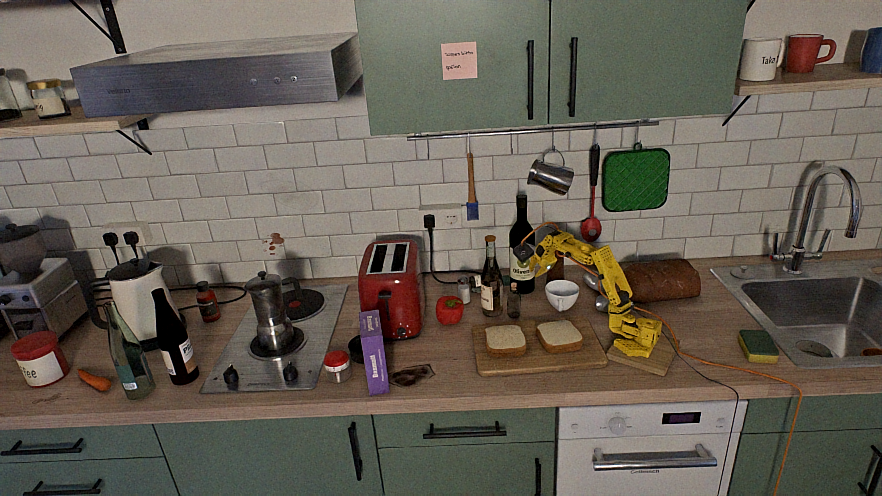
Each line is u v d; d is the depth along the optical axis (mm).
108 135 1659
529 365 1351
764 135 1632
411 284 1446
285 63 1144
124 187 1729
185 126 1652
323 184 1716
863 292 1646
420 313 1509
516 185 1709
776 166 1671
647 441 1379
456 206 1707
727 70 1243
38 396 1396
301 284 1831
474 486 1465
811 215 1739
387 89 1272
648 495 1460
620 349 1374
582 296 1648
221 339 1571
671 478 1432
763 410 1341
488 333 1442
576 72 1250
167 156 1684
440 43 1227
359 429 1385
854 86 1353
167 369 1385
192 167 1698
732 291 1611
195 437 1404
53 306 1587
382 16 1205
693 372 1312
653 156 1601
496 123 1302
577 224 1762
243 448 1418
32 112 1584
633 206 1667
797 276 1664
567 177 1596
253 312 1680
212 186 1724
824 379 1261
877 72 1379
